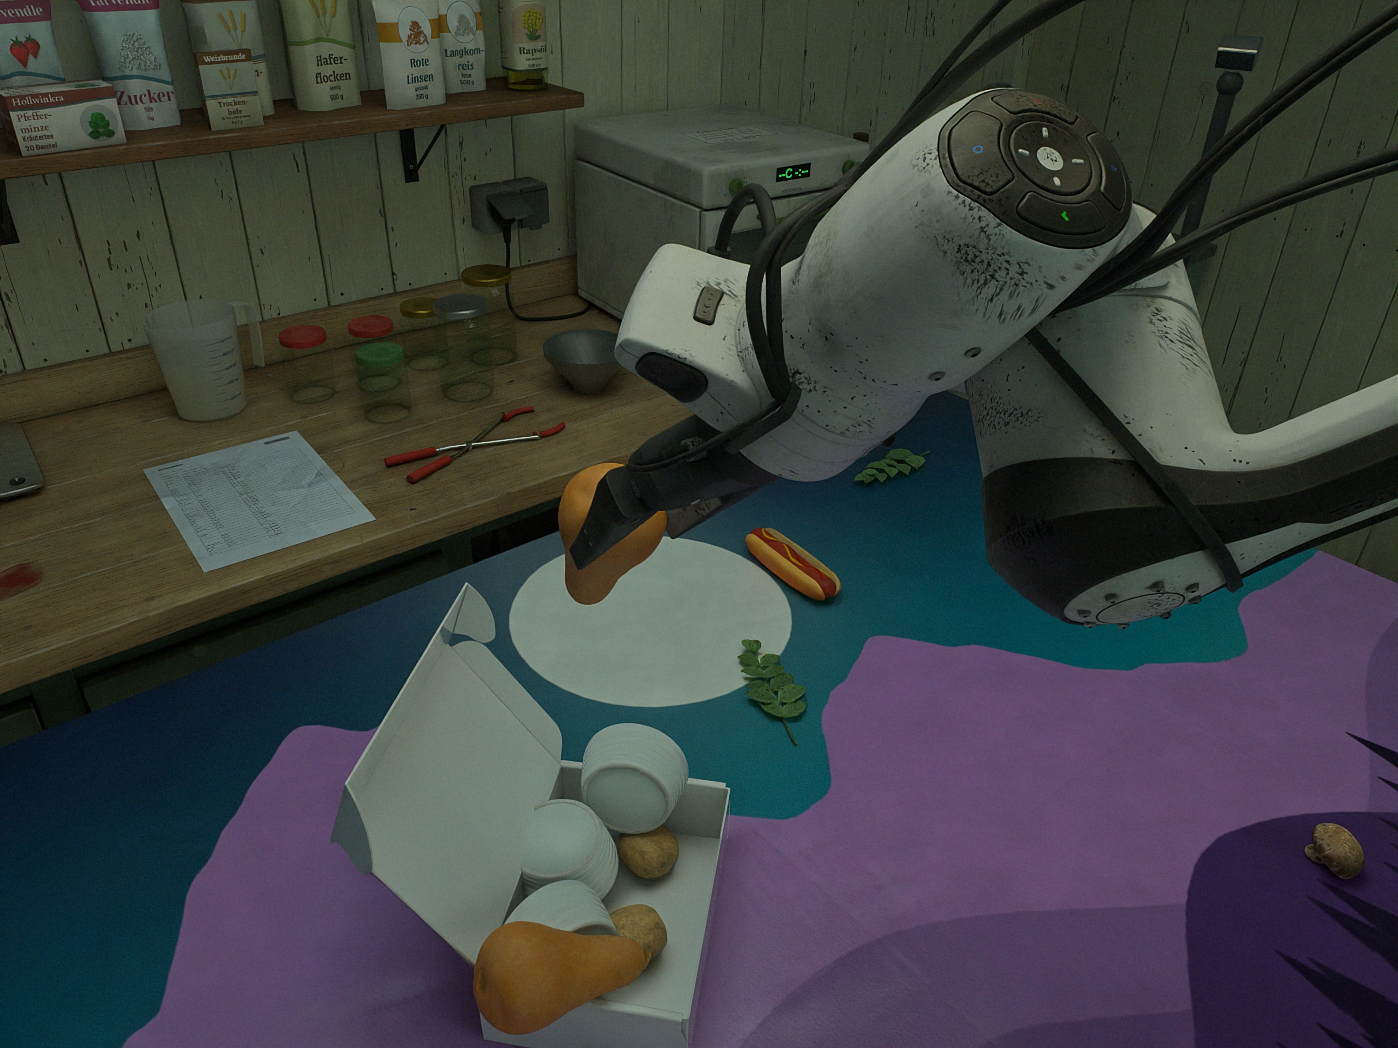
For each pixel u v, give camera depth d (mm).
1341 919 864
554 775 893
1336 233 2207
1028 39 2595
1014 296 366
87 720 1034
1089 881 891
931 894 877
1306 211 2239
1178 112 2385
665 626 1178
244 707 1054
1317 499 368
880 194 377
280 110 1523
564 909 751
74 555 1260
